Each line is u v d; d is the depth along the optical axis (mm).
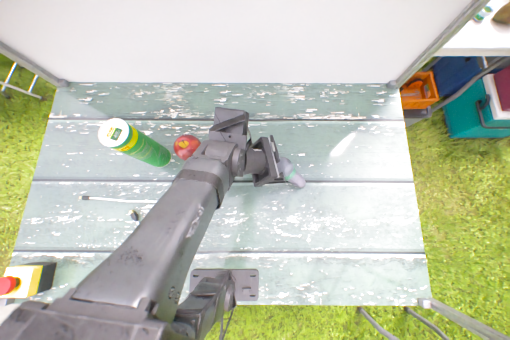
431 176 1265
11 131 1341
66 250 508
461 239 1174
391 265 500
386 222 523
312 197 538
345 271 497
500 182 1252
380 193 540
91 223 523
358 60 523
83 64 542
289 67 549
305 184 545
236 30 439
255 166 383
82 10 397
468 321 379
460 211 1231
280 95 605
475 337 1066
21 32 446
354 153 565
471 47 641
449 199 1247
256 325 1085
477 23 657
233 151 272
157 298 117
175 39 462
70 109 595
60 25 429
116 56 513
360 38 457
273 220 524
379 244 511
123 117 589
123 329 97
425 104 1127
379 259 503
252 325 1081
